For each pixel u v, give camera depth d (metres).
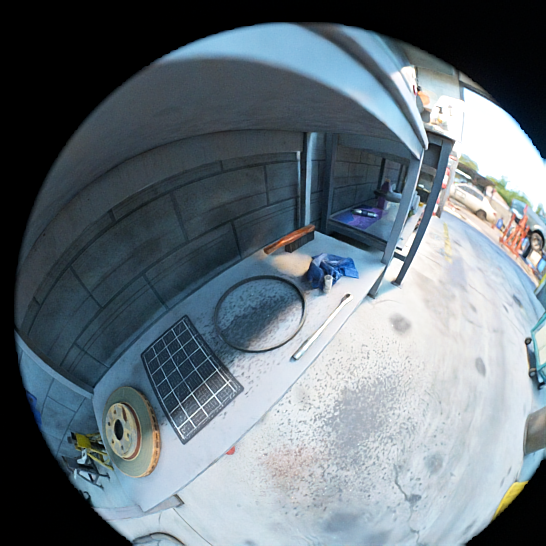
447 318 0.791
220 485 0.340
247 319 0.520
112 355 0.387
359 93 0.055
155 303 0.505
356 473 0.384
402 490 0.303
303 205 0.801
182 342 0.457
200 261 0.593
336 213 1.122
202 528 0.179
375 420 0.505
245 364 0.428
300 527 0.246
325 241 0.825
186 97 0.056
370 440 0.460
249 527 0.231
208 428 0.313
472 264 1.257
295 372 0.417
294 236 0.706
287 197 0.756
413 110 0.096
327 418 0.523
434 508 0.187
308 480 0.379
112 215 0.233
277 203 0.735
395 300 0.876
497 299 0.918
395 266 1.083
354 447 0.448
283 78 0.067
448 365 0.610
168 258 0.474
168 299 0.548
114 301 0.350
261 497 0.329
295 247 0.758
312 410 0.544
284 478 0.384
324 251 0.763
